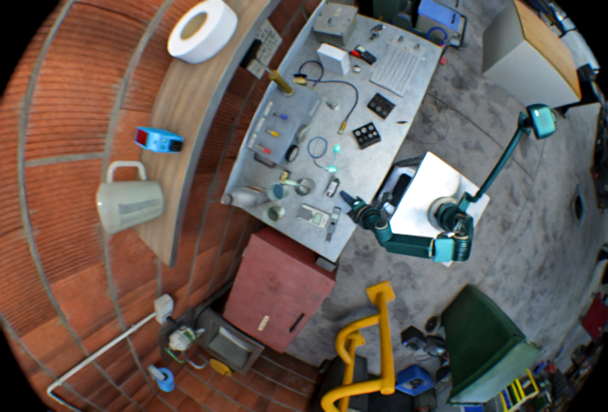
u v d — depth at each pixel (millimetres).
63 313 220
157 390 953
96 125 240
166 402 947
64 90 115
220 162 789
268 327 1041
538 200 1112
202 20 260
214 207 913
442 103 1286
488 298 1308
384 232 457
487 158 1259
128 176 399
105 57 164
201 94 321
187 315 1096
